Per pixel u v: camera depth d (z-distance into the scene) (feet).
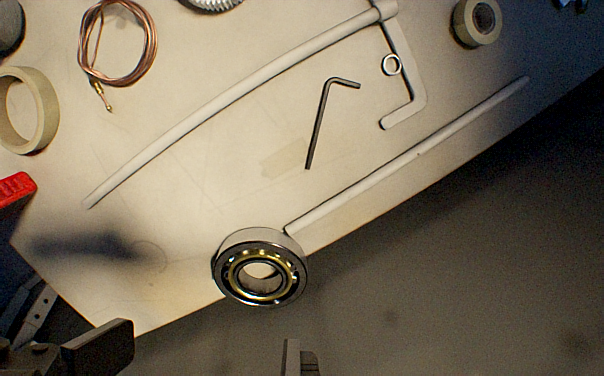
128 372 1.036
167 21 0.656
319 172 0.889
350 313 0.789
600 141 0.686
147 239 0.912
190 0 0.606
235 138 0.814
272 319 0.941
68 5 0.581
